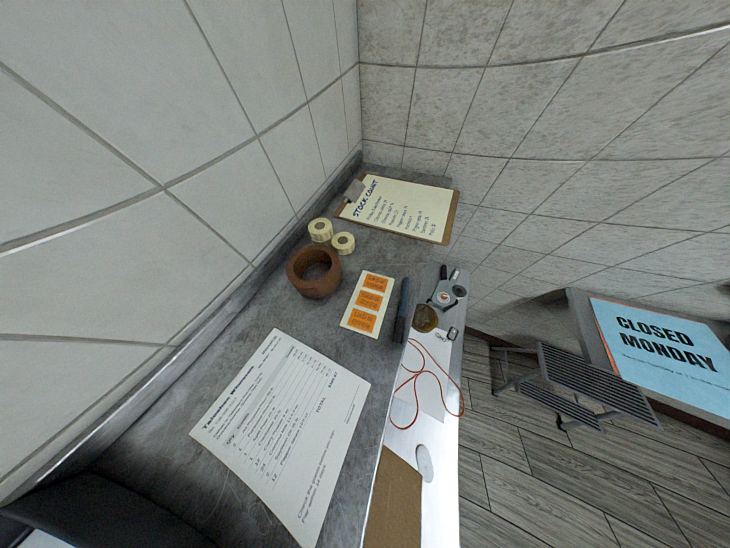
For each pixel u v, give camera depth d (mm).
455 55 439
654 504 1191
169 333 278
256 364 302
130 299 234
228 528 229
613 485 1205
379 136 604
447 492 524
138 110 204
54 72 176
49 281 195
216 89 248
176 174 232
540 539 1104
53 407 229
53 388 223
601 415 1119
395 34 450
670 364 667
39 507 225
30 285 190
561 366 1068
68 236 193
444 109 501
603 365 660
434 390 626
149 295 246
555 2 380
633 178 507
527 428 1285
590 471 1220
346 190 522
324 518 226
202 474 249
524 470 1199
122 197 207
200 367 306
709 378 655
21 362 203
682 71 403
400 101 521
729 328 733
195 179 247
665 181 503
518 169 545
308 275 393
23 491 235
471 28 414
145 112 207
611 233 609
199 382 295
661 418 1358
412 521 385
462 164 578
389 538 390
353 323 331
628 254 645
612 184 523
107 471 260
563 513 1144
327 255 376
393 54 470
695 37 383
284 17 308
